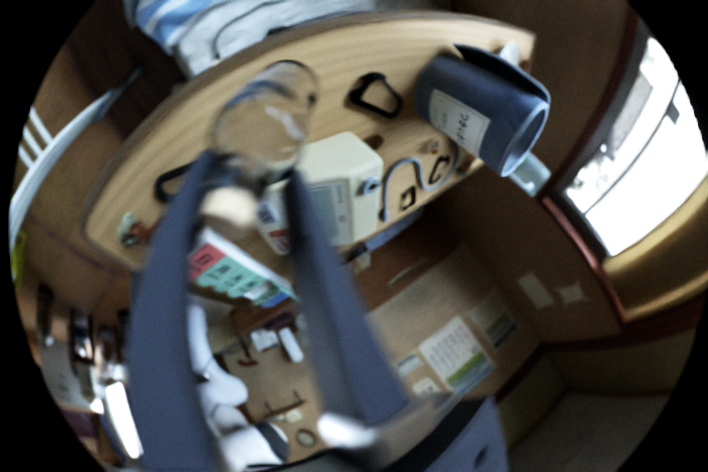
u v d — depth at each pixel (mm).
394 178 331
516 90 128
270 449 219
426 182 407
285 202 75
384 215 378
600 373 383
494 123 147
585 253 489
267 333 1013
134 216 114
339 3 280
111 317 707
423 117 237
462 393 919
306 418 950
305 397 1029
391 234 1261
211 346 952
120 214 100
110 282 615
